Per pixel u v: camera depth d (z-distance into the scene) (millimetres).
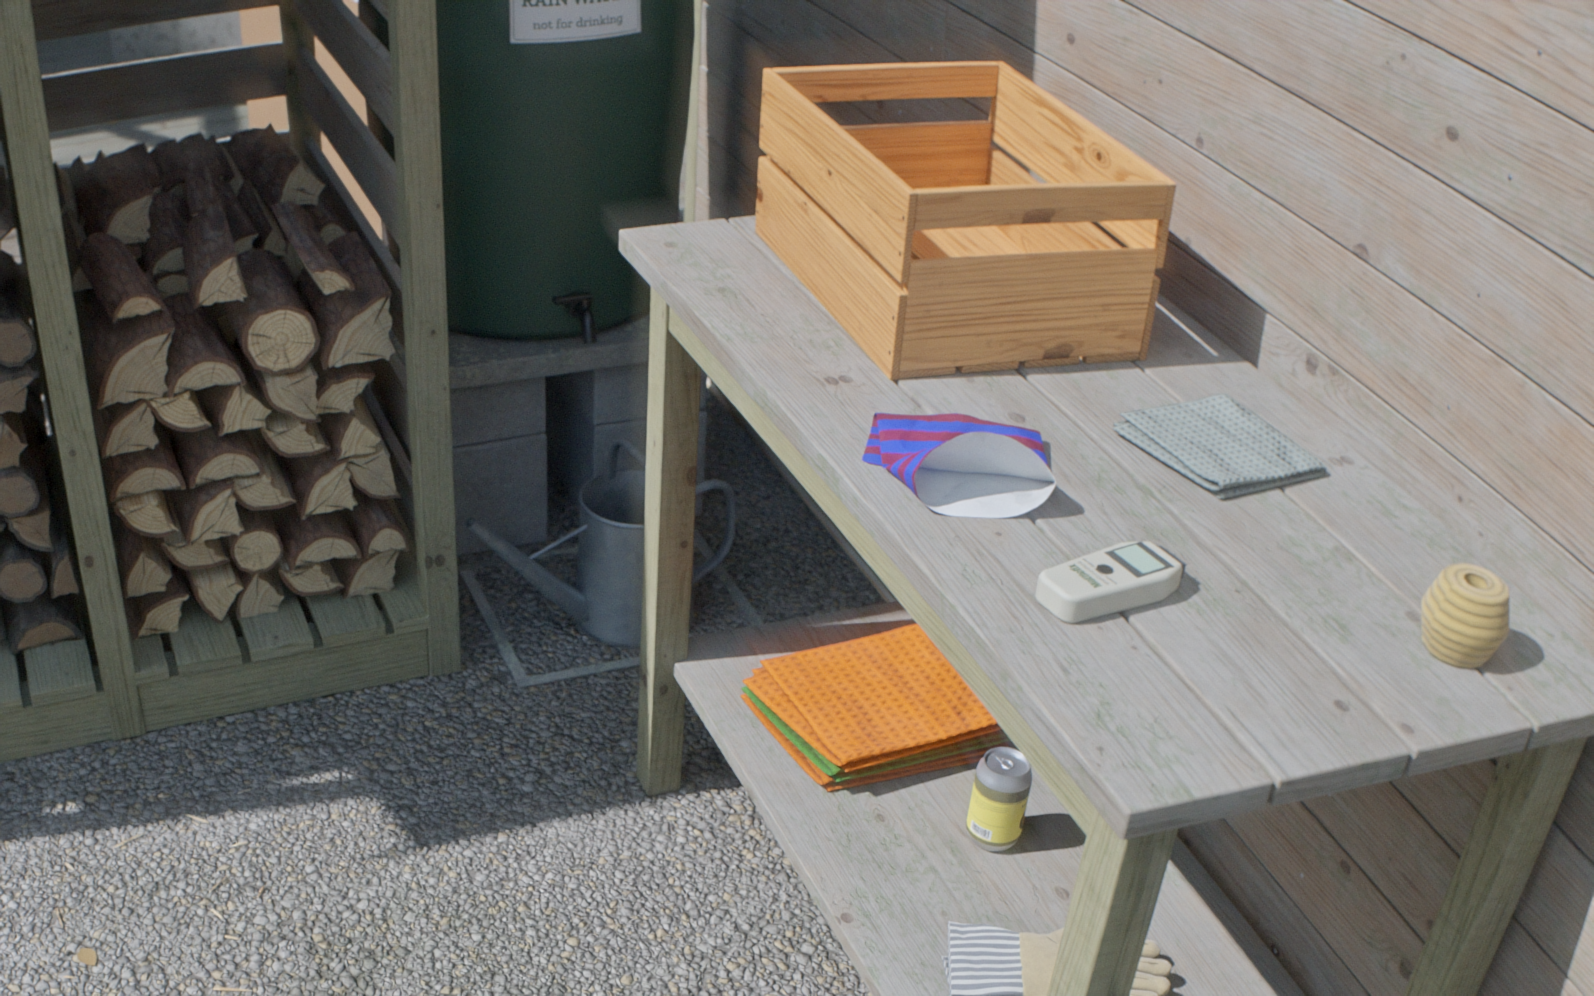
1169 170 1884
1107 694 1395
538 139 2522
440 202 2257
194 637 2672
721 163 3092
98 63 5105
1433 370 1573
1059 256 1712
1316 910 1973
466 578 2962
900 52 2383
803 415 1716
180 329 2451
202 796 2585
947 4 2229
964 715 2246
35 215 2107
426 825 2533
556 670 2779
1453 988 1665
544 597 2922
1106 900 1410
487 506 2968
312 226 2478
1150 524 1580
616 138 2555
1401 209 1547
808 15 2617
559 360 2787
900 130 1979
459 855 2488
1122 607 1472
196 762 2641
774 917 2395
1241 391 1778
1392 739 1359
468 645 2838
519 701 2733
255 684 2694
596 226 2655
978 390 1760
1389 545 1568
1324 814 1919
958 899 2086
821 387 1759
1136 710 1381
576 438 3034
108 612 2527
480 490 2943
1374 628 1469
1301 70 1621
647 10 2443
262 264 2480
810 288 1919
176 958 2354
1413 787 1759
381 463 2592
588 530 2727
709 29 2986
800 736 2255
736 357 1808
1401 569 1539
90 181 2605
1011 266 1708
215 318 2533
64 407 2296
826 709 2255
